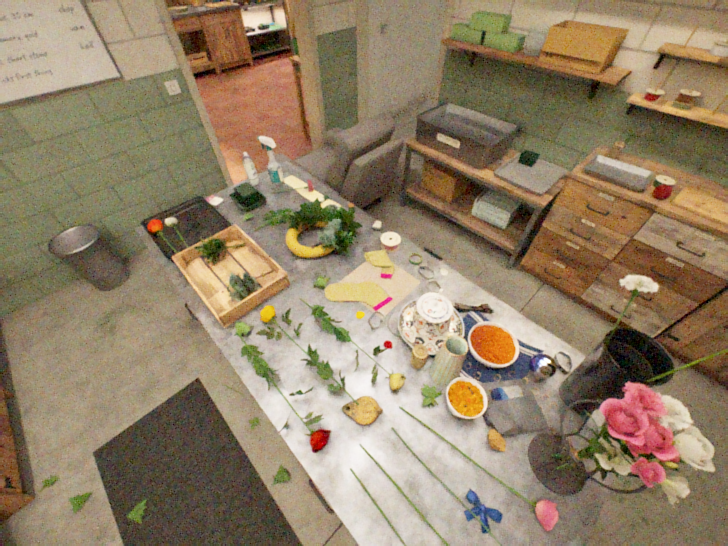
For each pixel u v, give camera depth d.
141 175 2.392
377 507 0.800
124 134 2.181
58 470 1.634
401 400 0.983
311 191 1.700
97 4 1.773
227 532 1.461
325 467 0.866
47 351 2.080
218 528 1.472
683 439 0.549
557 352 1.069
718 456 1.653
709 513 1.498
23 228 2.078
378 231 1.504
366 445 0.901
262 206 1.639
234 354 1.090
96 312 2.282
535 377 1.014
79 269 2.194
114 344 2.111
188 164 2.586
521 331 1.141
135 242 2.628
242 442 1.714
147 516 1.503
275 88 5.176
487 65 2.316
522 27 2.040
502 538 0.765
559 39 1.727
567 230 2.034
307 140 3.985
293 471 1.623
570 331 2.150
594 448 0.610
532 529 0.776
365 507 0.807
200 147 2.578
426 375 1.036
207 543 1.436
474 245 2.710
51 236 2.207
